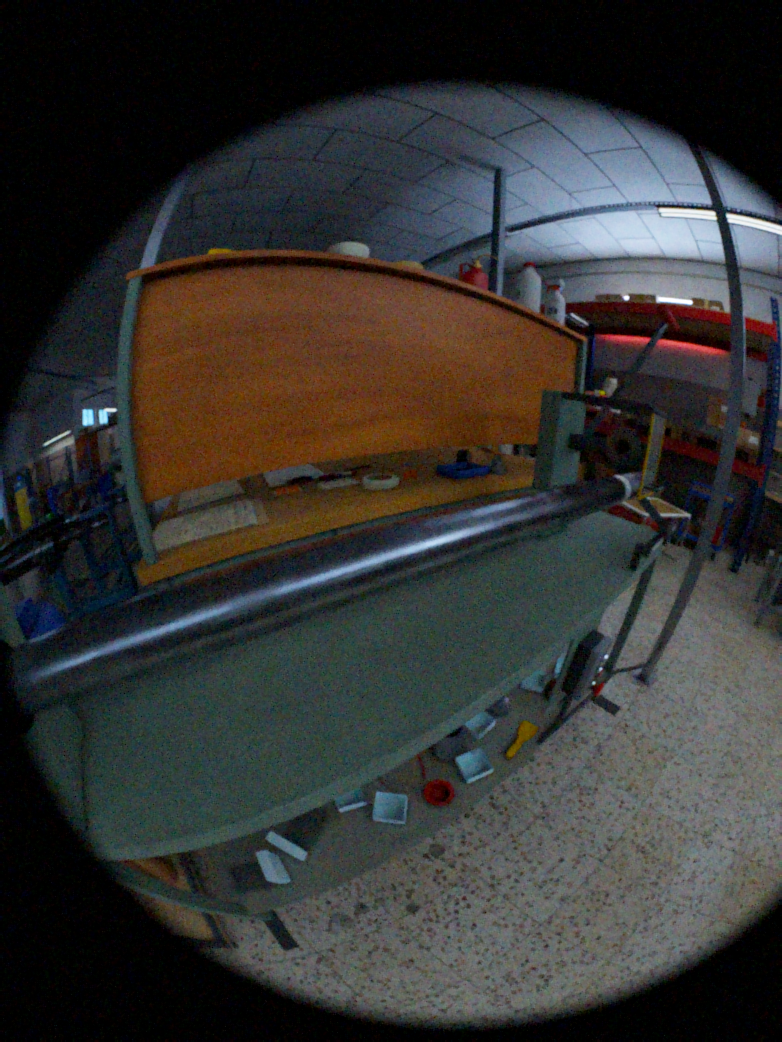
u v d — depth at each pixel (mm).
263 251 323
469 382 838
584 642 602
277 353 486
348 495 831
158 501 1037
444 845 708
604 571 728
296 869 438
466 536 383
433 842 716
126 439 317
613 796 836
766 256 1001
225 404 461
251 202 1281
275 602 247
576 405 763
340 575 286
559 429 750
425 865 636
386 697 385
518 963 292
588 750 1040
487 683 419
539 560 762
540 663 491
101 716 203
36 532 303
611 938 313
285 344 488
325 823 592
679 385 3217
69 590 362
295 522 646
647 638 1661
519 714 1006
